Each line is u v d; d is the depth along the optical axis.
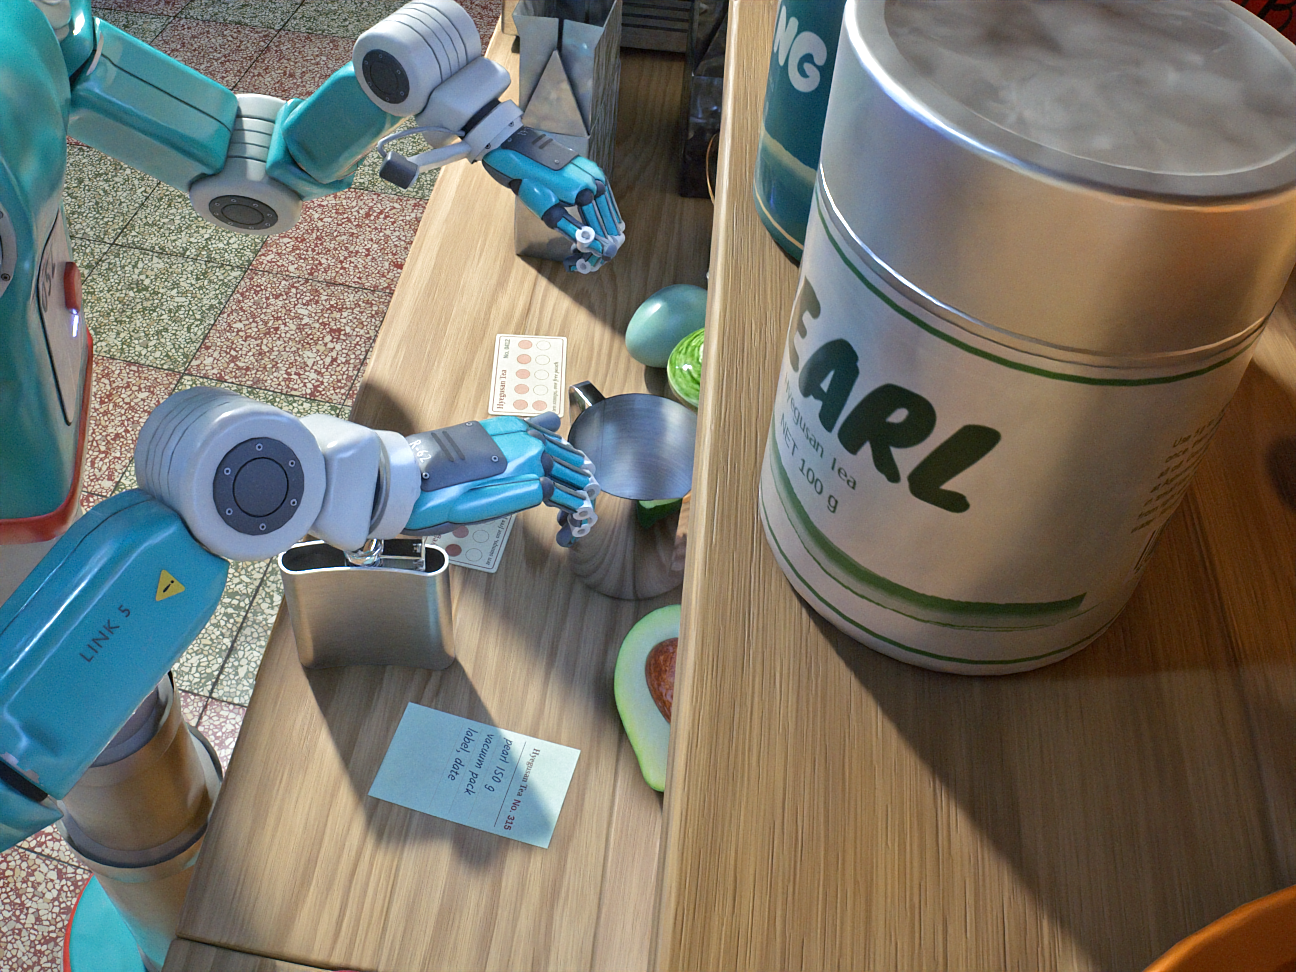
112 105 0.784
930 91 0.182
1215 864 0.199
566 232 0.736
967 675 0.234
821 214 0.214
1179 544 0.262
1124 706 0.228
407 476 0.490
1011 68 0.191
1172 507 0.217
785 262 0.334
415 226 2.546
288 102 0.863
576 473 0.544
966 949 0.188
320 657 0.723
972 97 0.183
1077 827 0.207
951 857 0.202
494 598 0.783
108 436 2.031
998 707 0.228
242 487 0.435
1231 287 0.176
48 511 0.689
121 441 2.025
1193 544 0.262
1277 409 0.297
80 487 0.728
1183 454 0.202
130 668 0.412
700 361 0.859
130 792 0.922
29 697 0.388
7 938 1.327
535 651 0.753
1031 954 0.187
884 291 0.197
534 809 0.666
